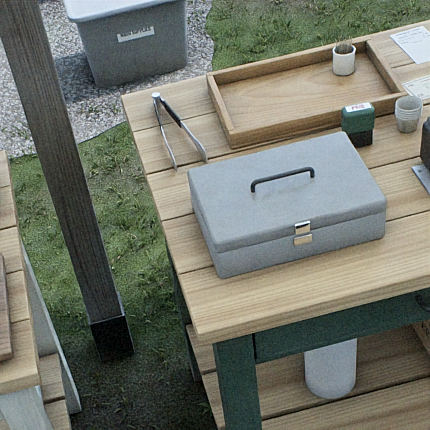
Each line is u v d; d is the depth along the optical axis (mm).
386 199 1330
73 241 2111
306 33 3451
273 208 1347
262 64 1705
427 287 1342
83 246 2129
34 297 1994
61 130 1878
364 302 1334
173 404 2310
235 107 1664
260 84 1705
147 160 1604
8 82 3506
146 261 2695
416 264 1335
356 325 1430
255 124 1619
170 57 3347
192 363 2291
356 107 1496
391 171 1491
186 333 2200
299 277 1351
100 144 3140
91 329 2339
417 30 1771
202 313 1328
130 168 3021
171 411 2295
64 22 3774
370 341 2051
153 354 2437
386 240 1379
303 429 1913
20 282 1520
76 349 2489
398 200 1439
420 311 1440
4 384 1376
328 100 1638
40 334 2086
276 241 1335
